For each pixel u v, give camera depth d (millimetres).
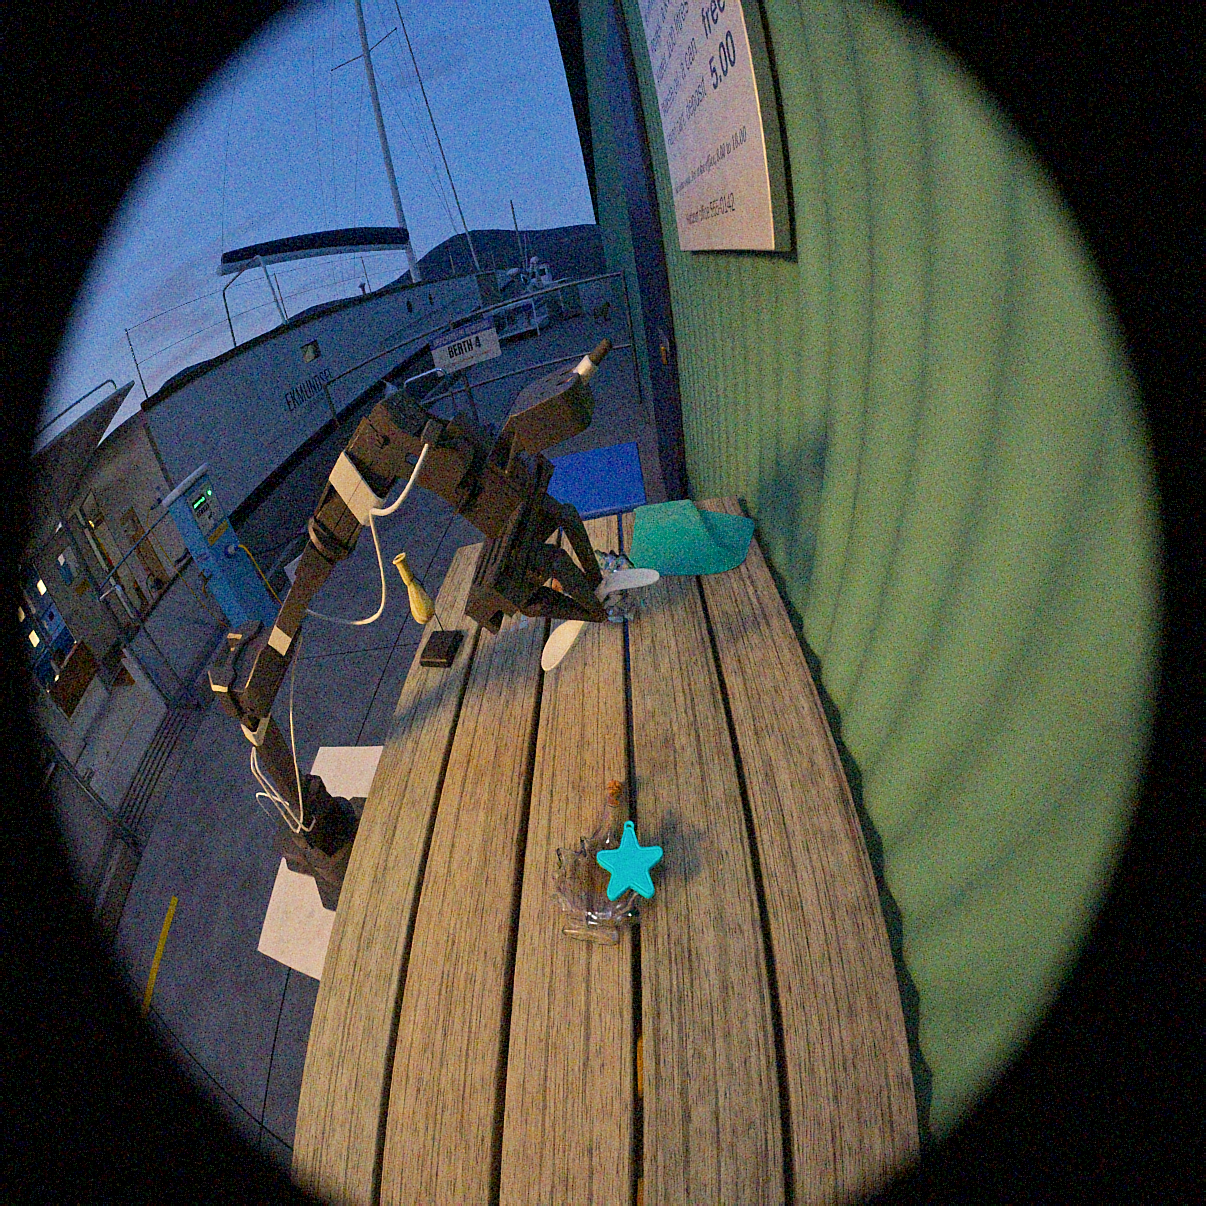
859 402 319
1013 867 131
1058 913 87
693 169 534
